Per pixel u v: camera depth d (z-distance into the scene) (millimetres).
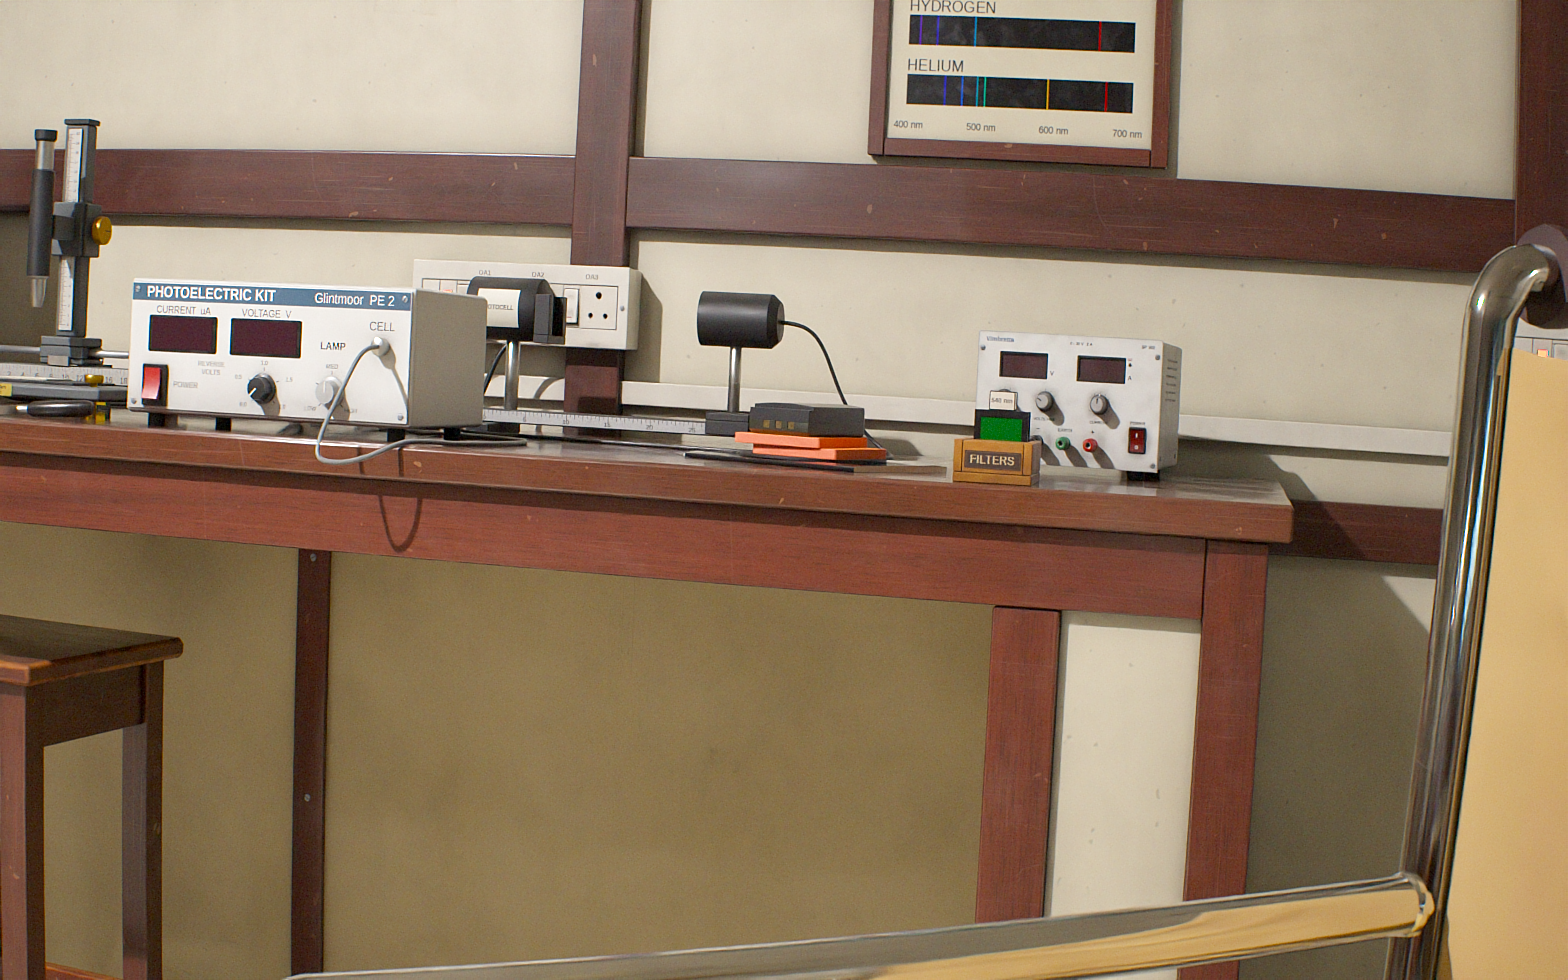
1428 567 2391
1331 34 2399
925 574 1846
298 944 2647
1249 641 1786
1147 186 2428
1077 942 709
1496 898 770
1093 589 1815
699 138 2562
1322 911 761
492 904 2598
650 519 1897
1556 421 765
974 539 1836
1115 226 2437
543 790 2580
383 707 2622
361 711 2628
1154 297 2451
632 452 2087
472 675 2595
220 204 2676
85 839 2721
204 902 2685
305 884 2642
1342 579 2413
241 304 2025
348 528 1959
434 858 2613
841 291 2529
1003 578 1832
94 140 2329
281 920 2661
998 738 1839
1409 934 790
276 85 2679
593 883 2569
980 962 690
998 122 2476
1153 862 1822
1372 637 2407
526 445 2110
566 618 2568
